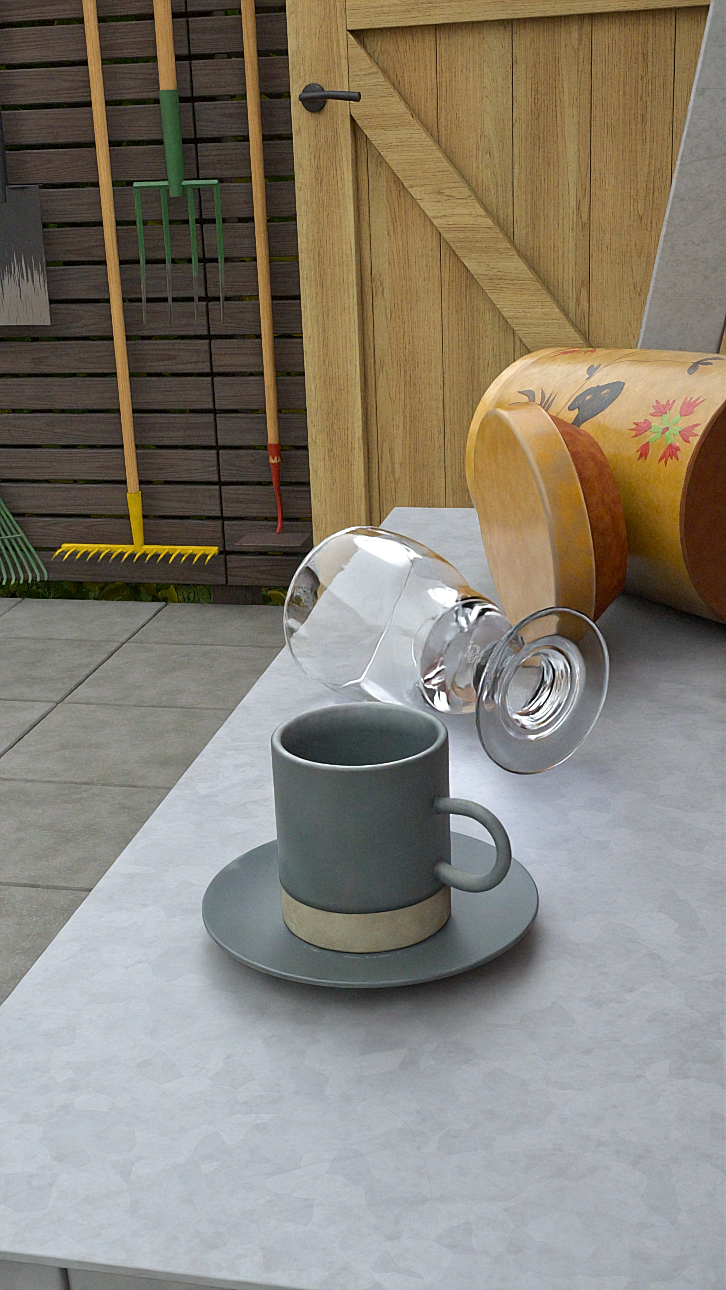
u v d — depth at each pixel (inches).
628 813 24.35
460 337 111.54
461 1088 17.66
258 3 116.62
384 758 21.50
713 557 30.49
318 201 112.19
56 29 120.54
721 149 39.73
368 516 119.28
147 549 131.75
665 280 41.11
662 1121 16.94
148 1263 15.14
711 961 20.05
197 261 122.41
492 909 20.95
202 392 127.91
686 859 22.79
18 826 93.44
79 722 109.42
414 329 112.95
